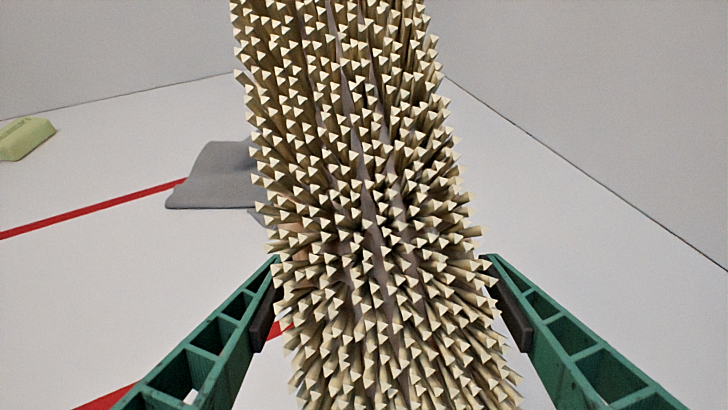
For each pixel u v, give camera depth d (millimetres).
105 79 702
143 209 505
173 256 448
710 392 334
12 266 439
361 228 94
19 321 389
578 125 536
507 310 79
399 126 93
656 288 411
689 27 385
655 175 463
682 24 389
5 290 416
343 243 103
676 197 450
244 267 436
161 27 691
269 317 78
